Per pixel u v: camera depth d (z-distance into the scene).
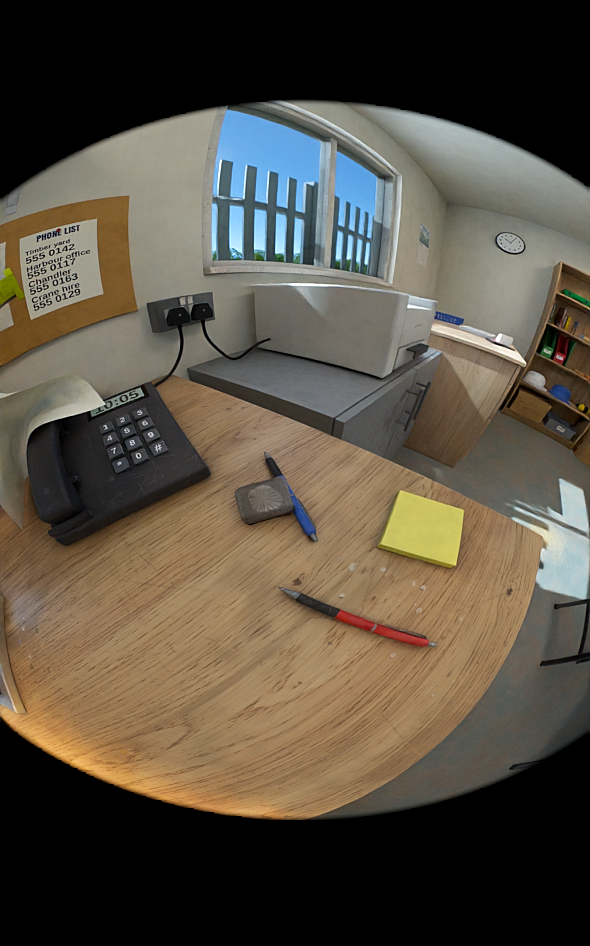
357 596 0.170
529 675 0.324
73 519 0.168
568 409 1.489
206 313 0.437
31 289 0.140
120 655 0.104
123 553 0.183
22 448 0.213
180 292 0.400
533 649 0.430
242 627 0.146
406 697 0.091
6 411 0.150
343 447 0.308
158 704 0.074
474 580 0.171
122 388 0.451
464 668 0.104
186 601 0.158
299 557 0.197
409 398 0.706
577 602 0.447
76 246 0.139
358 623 0.144
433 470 1.257
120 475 0.218
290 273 0.557
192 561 0.187
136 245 0.233
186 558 0.189
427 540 0.199
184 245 0.305
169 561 0.184
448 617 0.147
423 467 1.273
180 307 0.382
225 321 0.551
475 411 0.980
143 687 0.085
